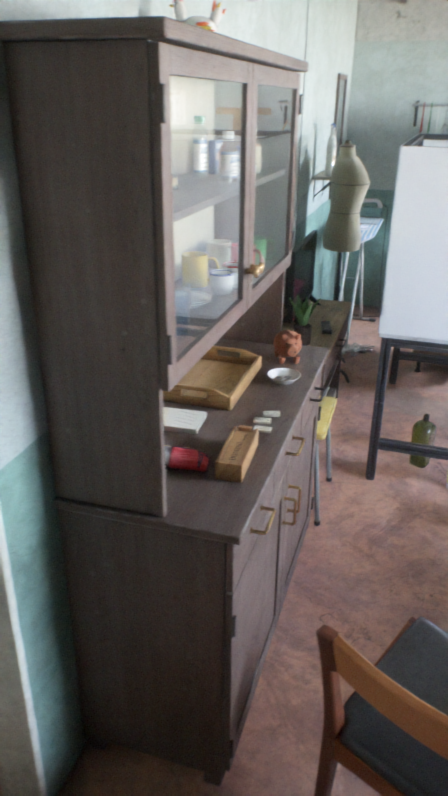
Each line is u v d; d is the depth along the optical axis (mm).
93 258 1197
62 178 1152
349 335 5086
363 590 2417
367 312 5652
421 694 1452
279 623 2260
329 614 2303
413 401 3963
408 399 3990
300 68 1919
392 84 5092
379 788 1334
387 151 5293
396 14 4895
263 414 1851
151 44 1018
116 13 1456
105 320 1242
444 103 5032
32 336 1298
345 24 4528
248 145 1569
